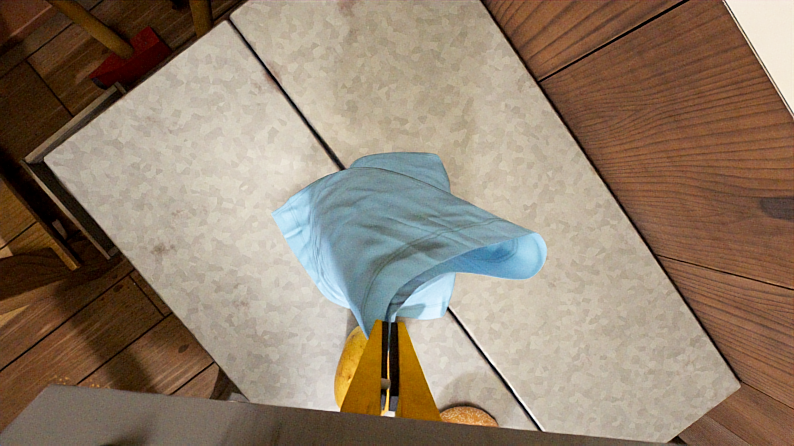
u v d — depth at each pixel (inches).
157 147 17.94
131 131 17.82
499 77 18.57
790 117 9.91
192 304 18.63
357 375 4.56
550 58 16.86
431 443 2.91
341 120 18.32
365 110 18.34
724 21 9.78
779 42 8.89
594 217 19.40
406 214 9.70
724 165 12.63
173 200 18.18
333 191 13.70
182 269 18.46
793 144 10.28
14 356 51.53
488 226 9.68
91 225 44.37
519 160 18.95
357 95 18.26
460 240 8.53
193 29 49.44
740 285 15.79
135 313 51.96
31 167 42.58
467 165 18.83
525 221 19.22
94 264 46.23
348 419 3.00
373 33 18.07
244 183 18.30
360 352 16.67
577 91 16.73
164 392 53.06
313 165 18.41
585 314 19.80
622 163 17.30
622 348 20.06
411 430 2.98
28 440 2.57
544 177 19.09
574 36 14.71
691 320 20.15
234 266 18.59
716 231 14.95
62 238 46.21
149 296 51.88
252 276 18.68
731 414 24.56
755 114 10.64
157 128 17.87
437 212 10.04
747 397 21.35
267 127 18.15
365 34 18.06
